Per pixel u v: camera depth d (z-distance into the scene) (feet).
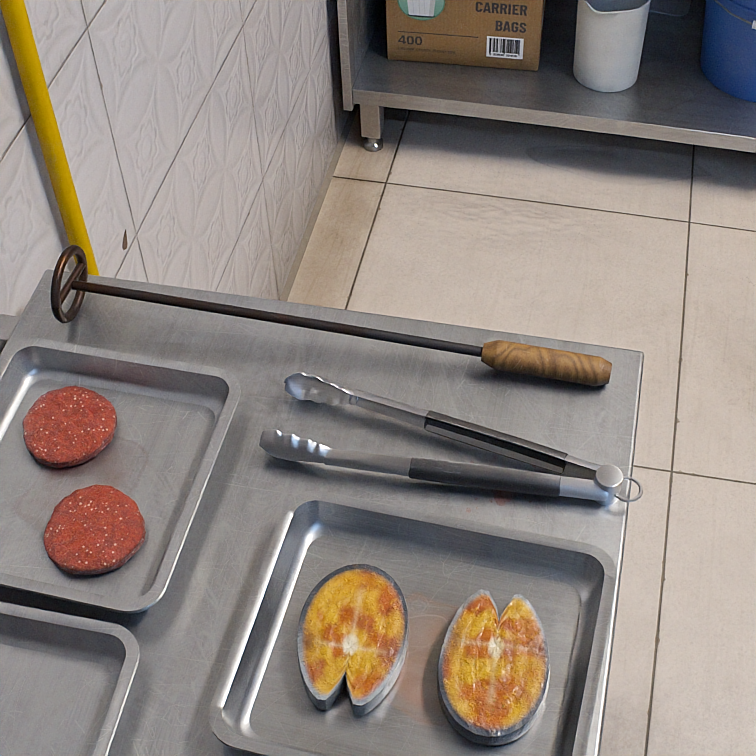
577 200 7.738
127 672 2.737
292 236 7.261
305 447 3.154
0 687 2.811
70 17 3.872
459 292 7.232
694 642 5.712
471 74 7.713
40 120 3.664
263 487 3.184
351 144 8.143
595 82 7.531
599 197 7.754
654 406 6.645
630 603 5.860
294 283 7.309
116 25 4.247
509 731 2.655
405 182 7.880
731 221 7.591
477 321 7.079
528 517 3.106
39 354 3.408
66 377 3.427
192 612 2.947
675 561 6.006
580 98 7.533
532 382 3.395
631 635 5.747
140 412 3.346
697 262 7.359
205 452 3.140
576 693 2.754
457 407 3.343
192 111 5.187
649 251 7.427
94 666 2.847
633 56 7.396
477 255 7.431
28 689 2.808
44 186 3.892
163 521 3.113
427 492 3.163
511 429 3.290
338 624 2.830
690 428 6.542
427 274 7.334
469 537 2.985
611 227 7.571
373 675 2.748
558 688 2.789
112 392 3.394
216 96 5.472
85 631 2.814
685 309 7.109
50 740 2.724
